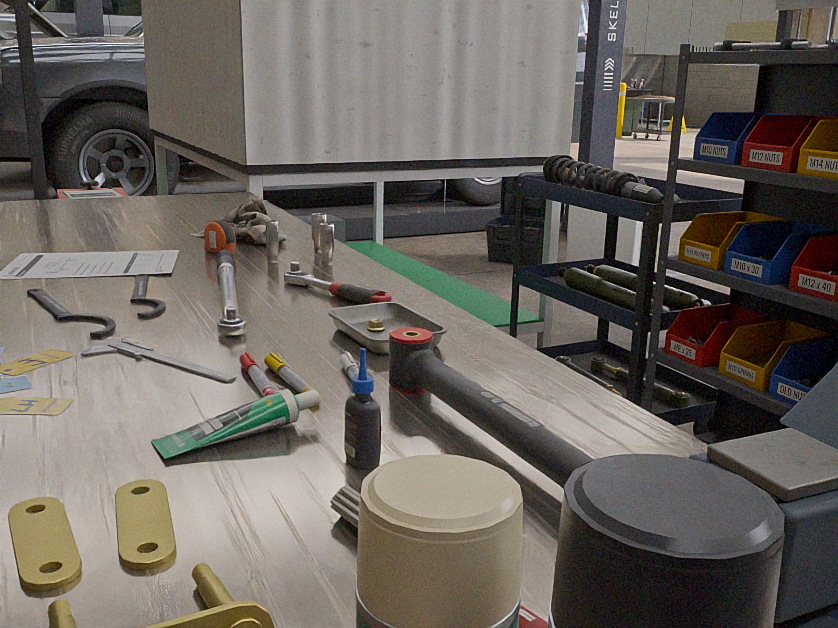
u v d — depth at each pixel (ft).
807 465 1.741
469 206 22.226
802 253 6.677
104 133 17.585
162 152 14.072
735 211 7.917
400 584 0.986
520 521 1.027
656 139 56.019
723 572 0.712
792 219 7.785
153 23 12.702
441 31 9.587
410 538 0.965
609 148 20.246
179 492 2.389
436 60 9.653
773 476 1.689
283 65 8.888
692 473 0.843
